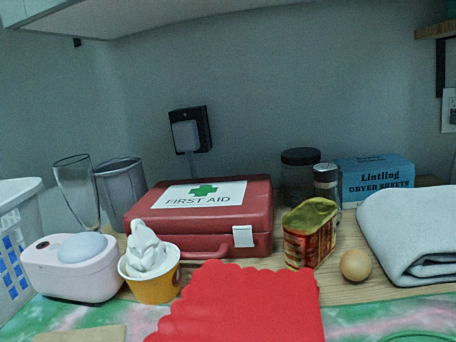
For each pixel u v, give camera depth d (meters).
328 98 0.617
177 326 0.272
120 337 0.303
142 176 0.600
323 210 0.402
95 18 0.443
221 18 0.600
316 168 0.470
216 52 0.628
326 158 0.664
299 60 0.601
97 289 0.348
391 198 0.424
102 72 0.692
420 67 0.548
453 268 0.290
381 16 0.531
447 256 0.292
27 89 0.752
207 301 0.306
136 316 0.342
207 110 0.678
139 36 0.645
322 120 0.636
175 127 0.615
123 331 0.313
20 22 0.357
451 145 0.588
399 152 0.623
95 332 0.311
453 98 0.545
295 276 0.334
